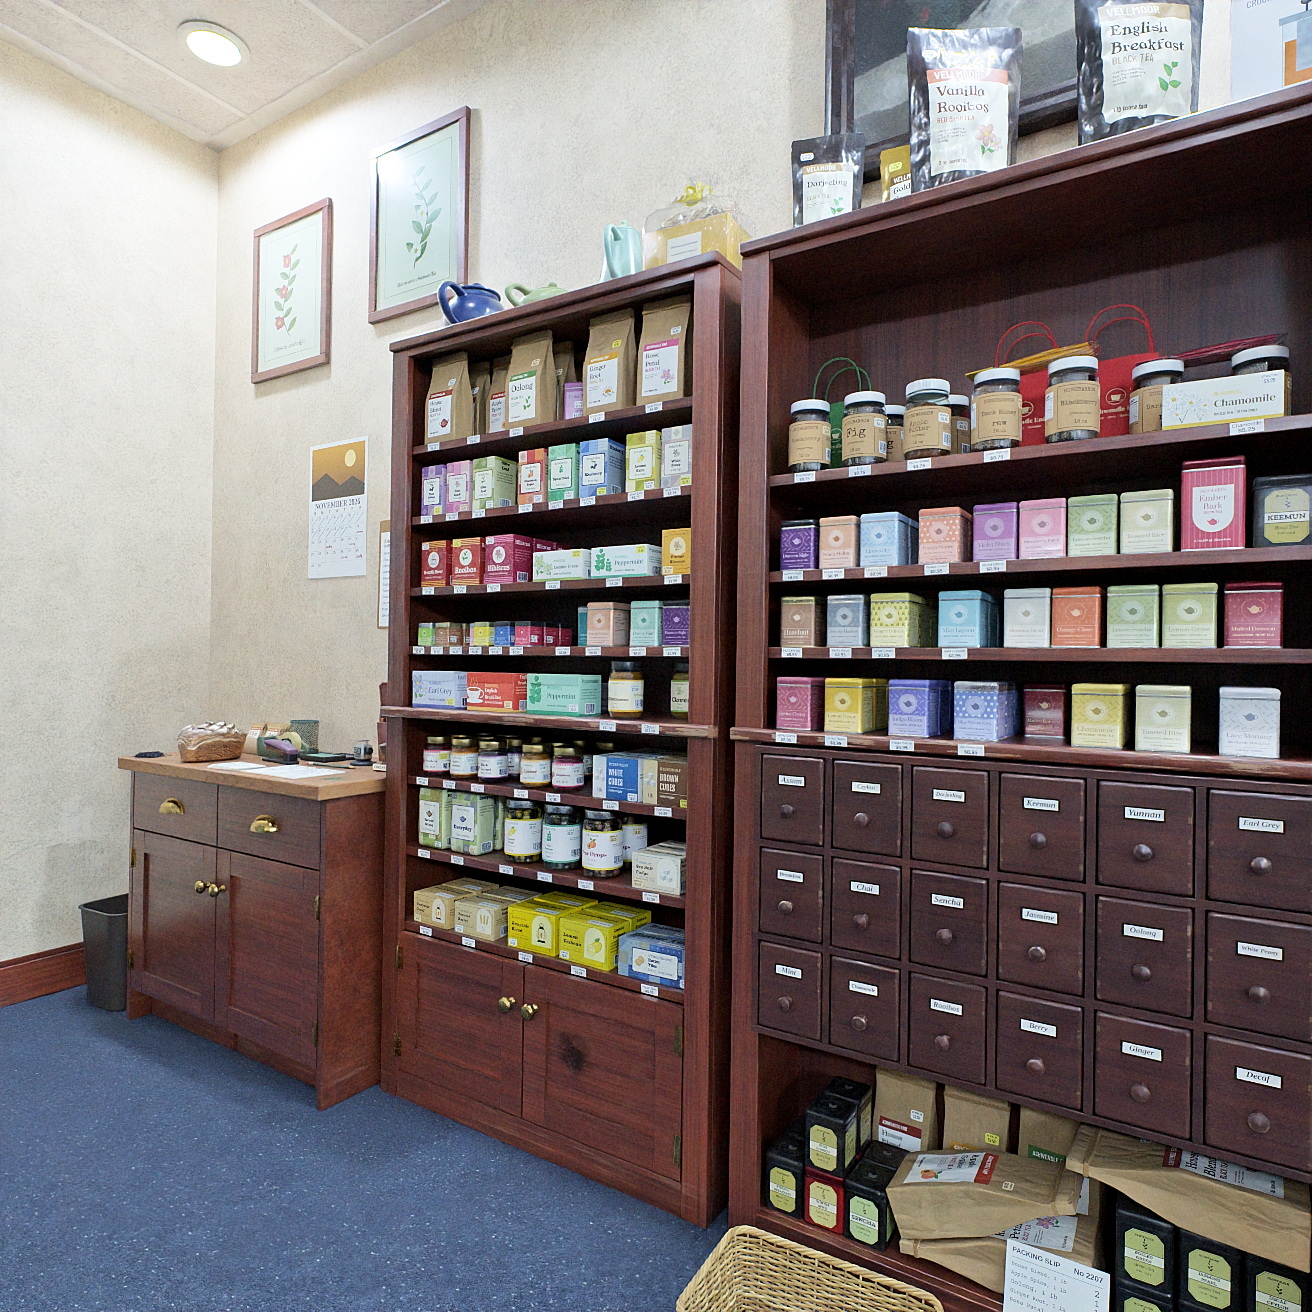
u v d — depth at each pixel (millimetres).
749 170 1870
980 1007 1268
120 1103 1962
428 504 2026
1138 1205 1232
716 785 1572
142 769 2327
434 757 2012
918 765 1332
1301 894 1064
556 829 1806
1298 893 1065
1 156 2469
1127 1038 1164
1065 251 1500
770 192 1842
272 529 2808
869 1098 1556
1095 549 1258
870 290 1669
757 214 1858
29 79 2526
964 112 1392
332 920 1957
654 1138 1617
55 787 2601
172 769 2243
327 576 2646
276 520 2797
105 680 2717
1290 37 1238
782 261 1517
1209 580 1378
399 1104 1975
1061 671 1494
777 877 1448
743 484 1532
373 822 2052
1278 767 1089
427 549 2028
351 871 2000
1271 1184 1153
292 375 2760
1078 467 1346
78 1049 2226
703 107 1935
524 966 1803
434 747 2017
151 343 2825
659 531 1953
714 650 1562
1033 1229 1339
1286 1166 1074
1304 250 1317
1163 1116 1140
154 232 2830
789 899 1437
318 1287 1398
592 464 1763
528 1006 1755
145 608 2817
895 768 1342
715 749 1568
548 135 2184
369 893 2044
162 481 2859
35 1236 1510
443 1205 1612
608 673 2026
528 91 2223
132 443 2778
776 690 1641
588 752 1988
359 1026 2023
